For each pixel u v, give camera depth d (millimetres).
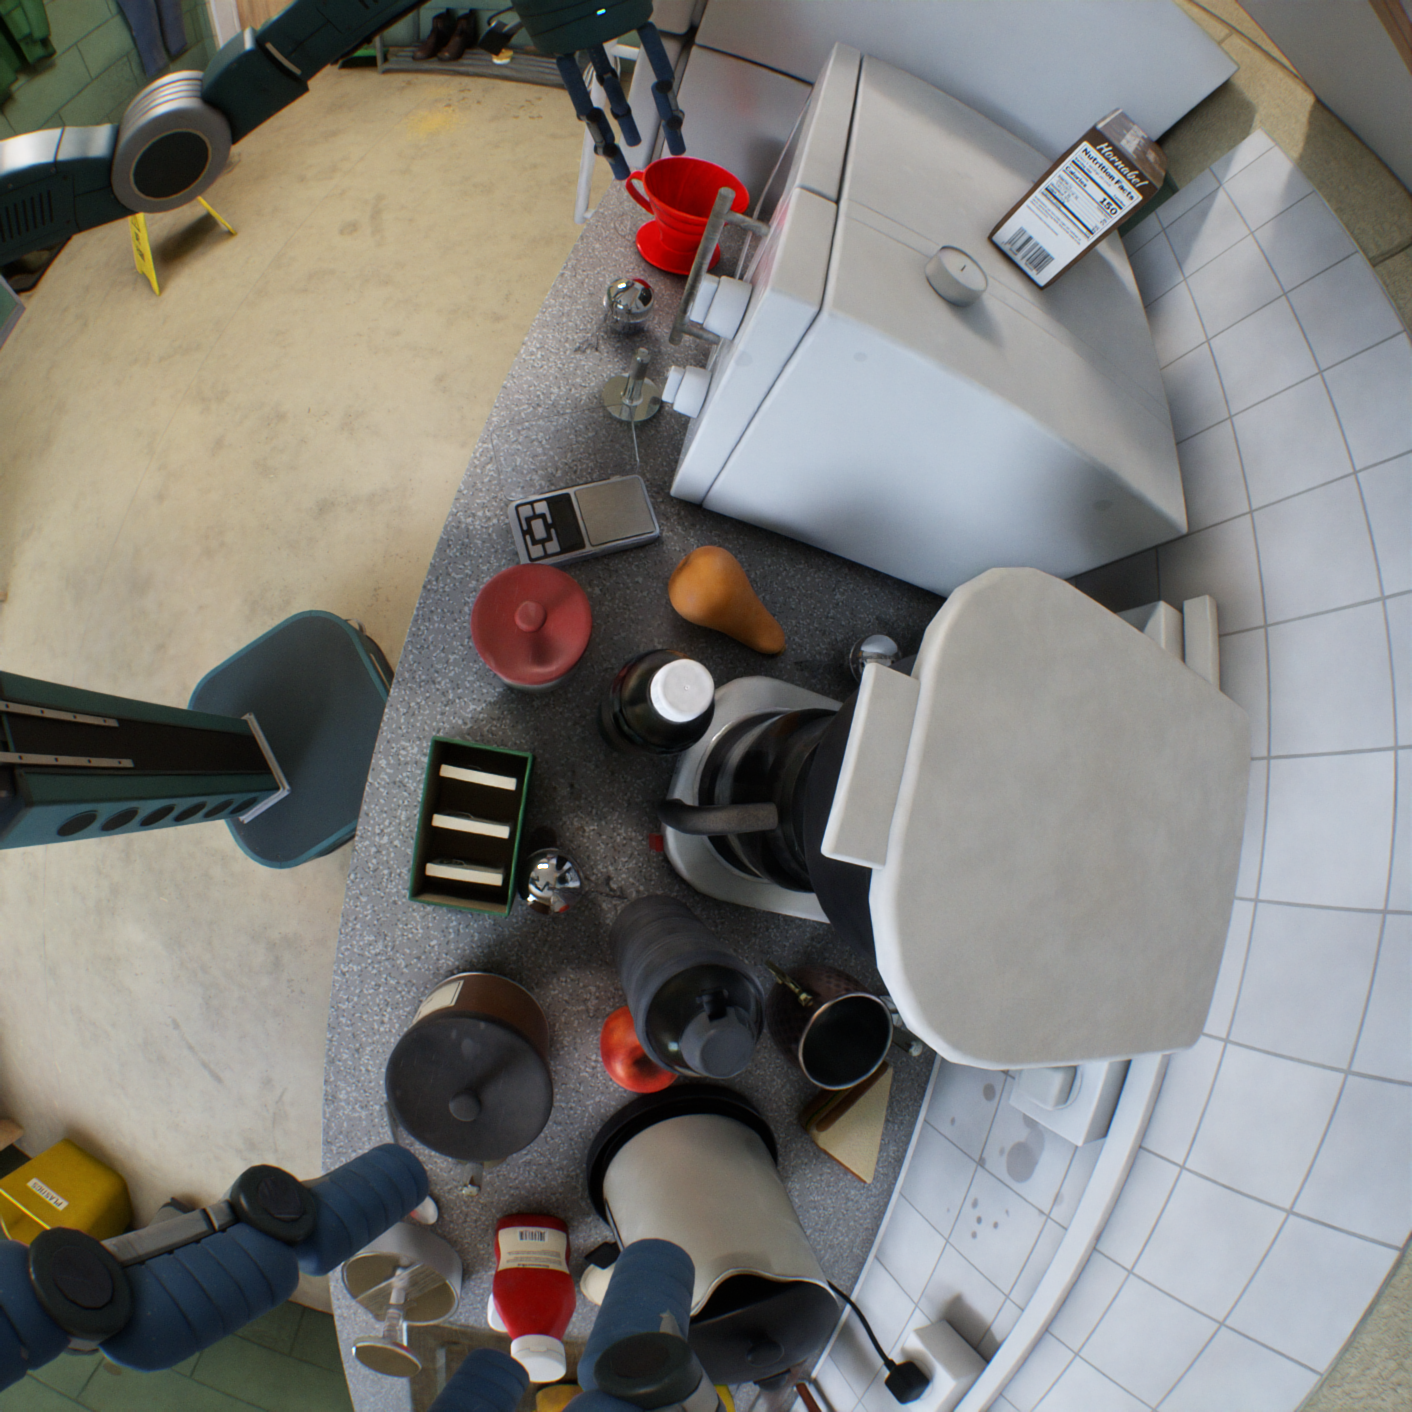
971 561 472
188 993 963
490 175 1449
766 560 524
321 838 922
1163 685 204
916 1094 503
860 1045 428
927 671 168
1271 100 184
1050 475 328
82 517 980
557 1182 397
